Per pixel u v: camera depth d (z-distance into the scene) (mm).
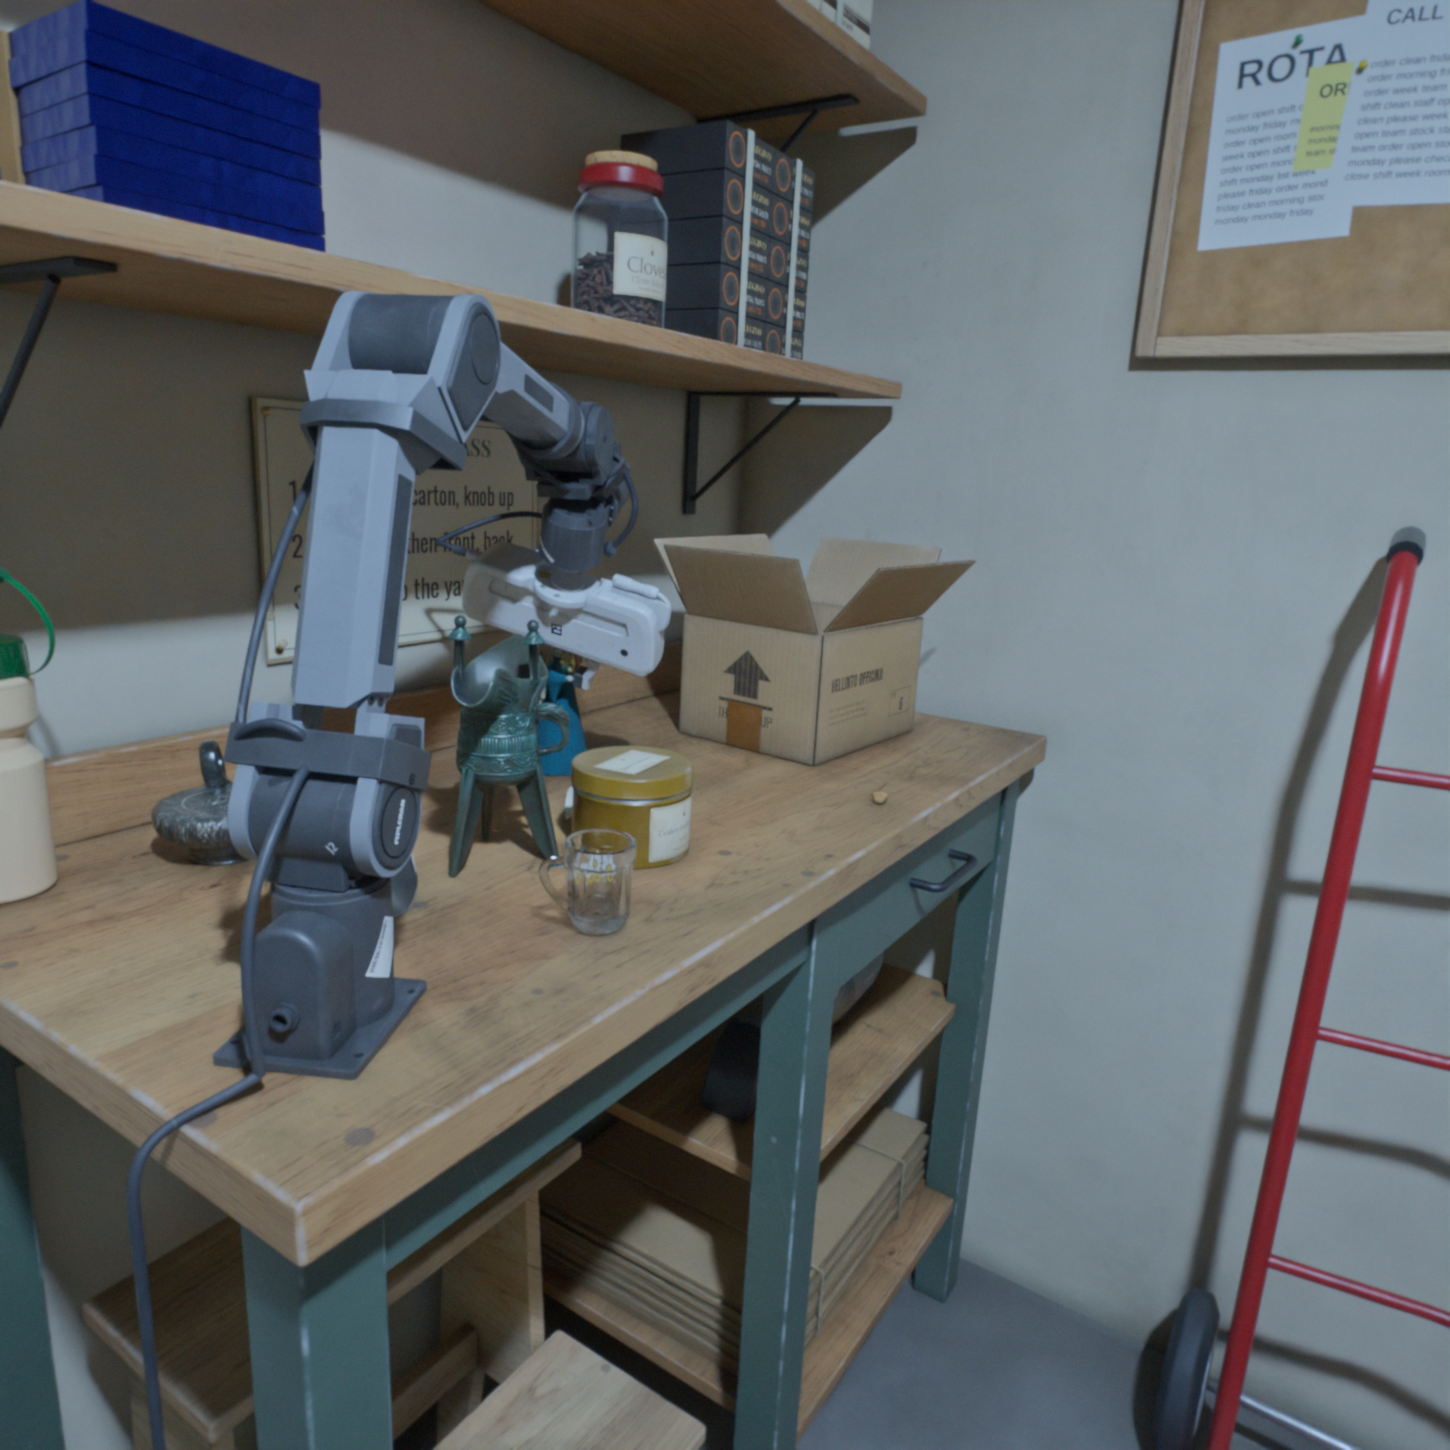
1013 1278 1558
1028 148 1267
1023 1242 1538
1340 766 1197
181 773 893
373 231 979
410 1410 1082
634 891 792
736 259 1122
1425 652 1132
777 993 940
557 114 1143
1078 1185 1472
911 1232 1400
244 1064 543
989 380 1343
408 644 1100
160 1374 771
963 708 1442
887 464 1442
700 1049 1273
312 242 671
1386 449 1119
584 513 915
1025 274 1295
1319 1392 1335
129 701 866
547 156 1142
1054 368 1295
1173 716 1289
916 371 1395
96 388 802
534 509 1214
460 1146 529
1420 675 1138
